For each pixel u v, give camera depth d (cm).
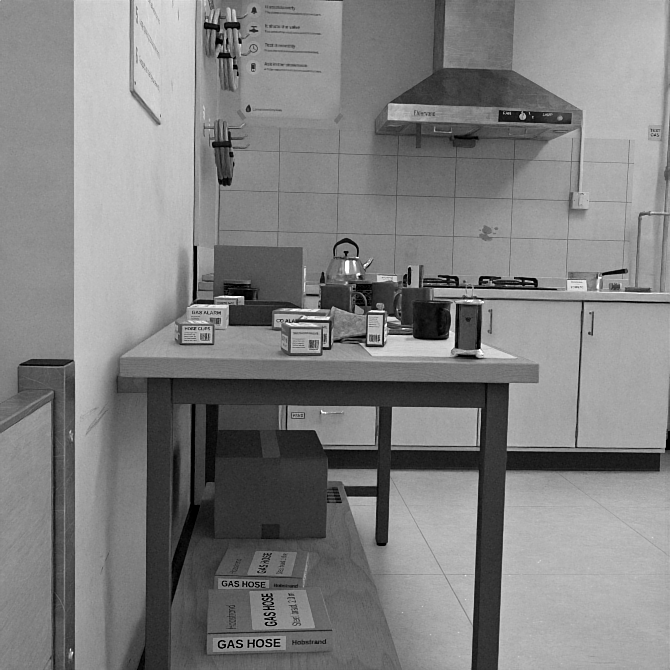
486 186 472.4
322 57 461.3
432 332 194.1
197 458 320.7
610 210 478.2
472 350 158.9
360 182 467.6
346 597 204.9
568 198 476.1
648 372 427.9
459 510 360.8
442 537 324.8
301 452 252.0
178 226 263.0
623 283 481.5
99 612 148.0
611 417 428.5
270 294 269.5
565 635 241.7
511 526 340.6
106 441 151.3
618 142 475.4
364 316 190.0
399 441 422.2
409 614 253.2
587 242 478.8
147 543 157.3
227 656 173.2
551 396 425.5
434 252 473.5
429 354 163.7
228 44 330.2
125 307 168.7
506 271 477.1
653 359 427.5
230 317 223.9
